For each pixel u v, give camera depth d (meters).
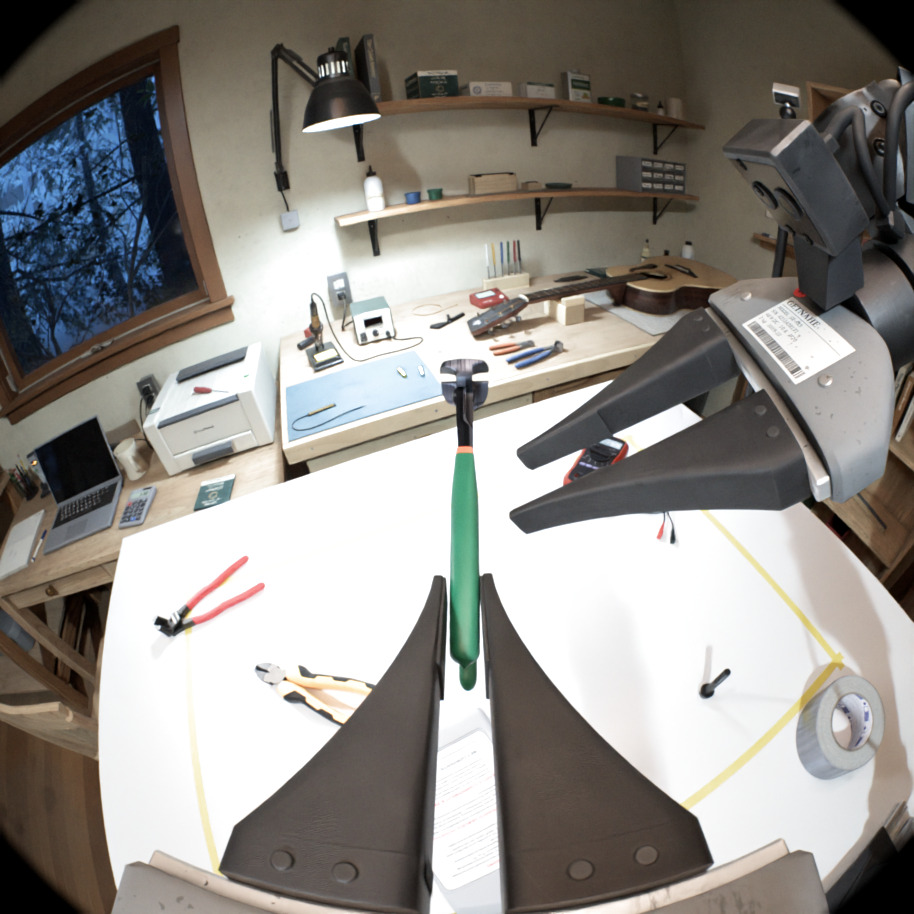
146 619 0.544
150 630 0.528
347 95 0.601
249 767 0.376
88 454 1.010
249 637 0.526
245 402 1.041
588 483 0.161
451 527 0.168
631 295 1.202
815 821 0.214
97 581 0.919
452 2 0.817
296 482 0.780
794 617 0.442
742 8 0.639
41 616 1.228
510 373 0.984
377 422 0.895
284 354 1.233
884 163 0.062
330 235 1.234
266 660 0.498
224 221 1.067
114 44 0.484
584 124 1.242
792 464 0.099
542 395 1.063
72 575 0.869
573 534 0.625
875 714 0.254
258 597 0.581
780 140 0.071
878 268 0.089
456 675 0.474
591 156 1.336
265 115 0.908
